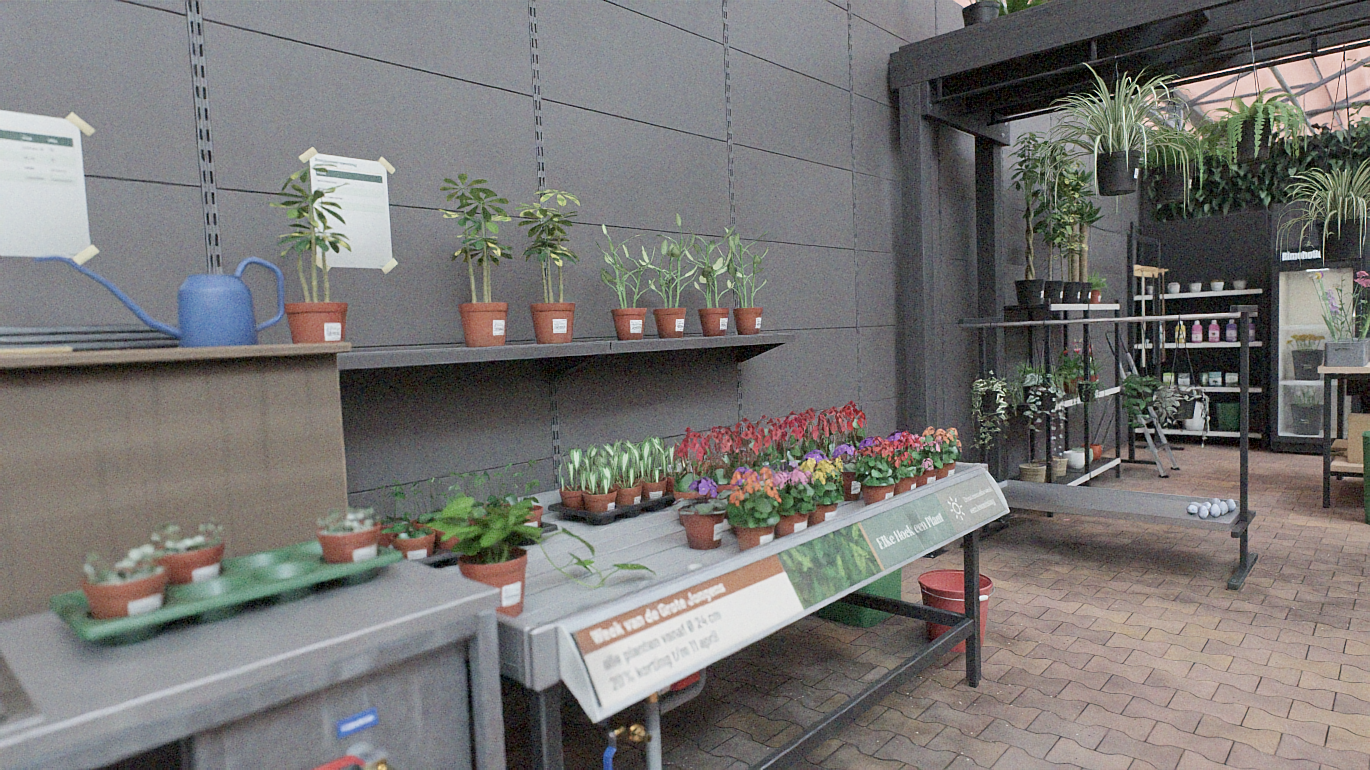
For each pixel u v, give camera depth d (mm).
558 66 2704
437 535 1992
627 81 2939
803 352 3804
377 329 2247
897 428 4502
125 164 1805
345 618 1209
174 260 1879
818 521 2149
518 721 2621
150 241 1843
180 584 1268
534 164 2636
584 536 2240
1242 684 2718
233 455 1500
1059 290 5476
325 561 1377
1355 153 7076
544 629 1352
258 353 1487
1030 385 4668
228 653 1087
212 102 1933
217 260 1965
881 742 2439
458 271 2434
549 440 2698
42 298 1700
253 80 2000
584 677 1331
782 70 3647
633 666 1418
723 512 2050
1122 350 7880
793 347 3743
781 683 2878
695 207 3224
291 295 2075
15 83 1662
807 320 3825
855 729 2525
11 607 1266
